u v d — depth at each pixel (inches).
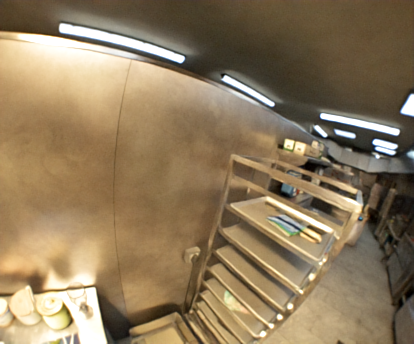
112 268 25.75
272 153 45.28
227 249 39.36
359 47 26.75
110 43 58.22
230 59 66.16
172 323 36.33
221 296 36.55
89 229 21.46
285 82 74.90
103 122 18.95
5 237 12.70
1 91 9.44
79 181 19.00
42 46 10.80
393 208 109.51
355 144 170.99
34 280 16.14
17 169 13.02
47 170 15.77
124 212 24.60
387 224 106.07
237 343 30.89
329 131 160.23
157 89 21.89
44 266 17.24
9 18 23.00
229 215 41.79
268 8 27.93
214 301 40.17
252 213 33.63
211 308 36.95
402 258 56.51
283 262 27.71
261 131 39.09
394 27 14.81
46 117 14.08
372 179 184.70
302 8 23.88
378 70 30.42
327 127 144.39
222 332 34.29
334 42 30.34
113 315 28.92
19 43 8.91
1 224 12.22
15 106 11.12
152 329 34.78
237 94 30.77
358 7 16.15
